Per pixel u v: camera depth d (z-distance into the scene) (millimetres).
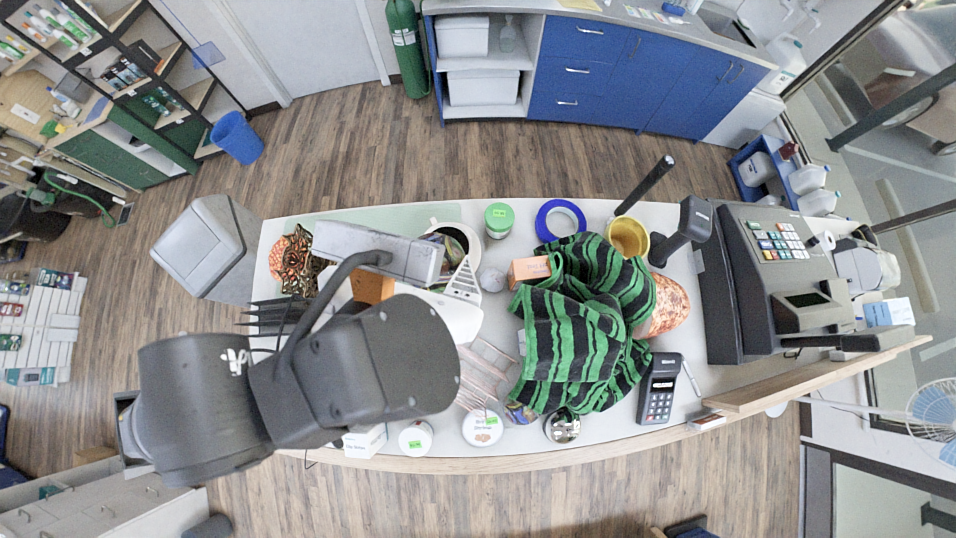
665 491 1216
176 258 791
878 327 229
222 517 1136
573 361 420
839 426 962
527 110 1644
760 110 1327
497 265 635
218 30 1108
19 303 1028
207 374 79
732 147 1788
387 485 1281
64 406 1277
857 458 823
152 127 1300
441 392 125
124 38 902
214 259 882
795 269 430
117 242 1690
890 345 190
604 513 1208
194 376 75
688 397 550
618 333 405
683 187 1688
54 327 1272
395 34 1311
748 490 1157
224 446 72
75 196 1409
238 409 85
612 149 1758
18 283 1017
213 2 935
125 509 754
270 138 1852
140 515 759
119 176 1488
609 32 1008
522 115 1692
